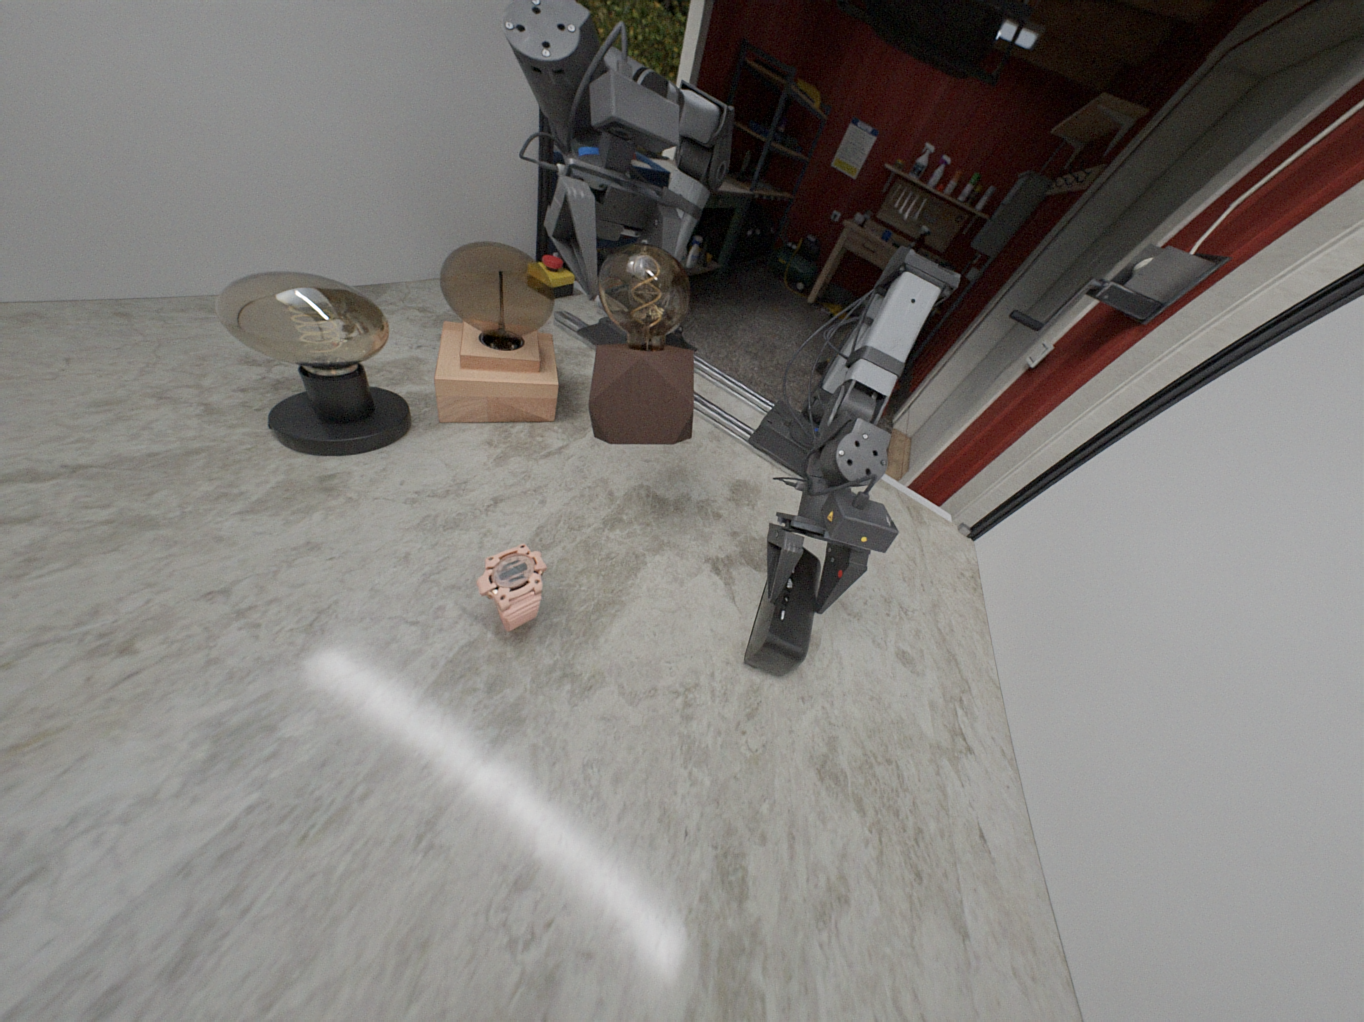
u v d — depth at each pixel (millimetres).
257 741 320
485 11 651
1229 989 346
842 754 447
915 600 657
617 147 386
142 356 490
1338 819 337
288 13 516
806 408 729
